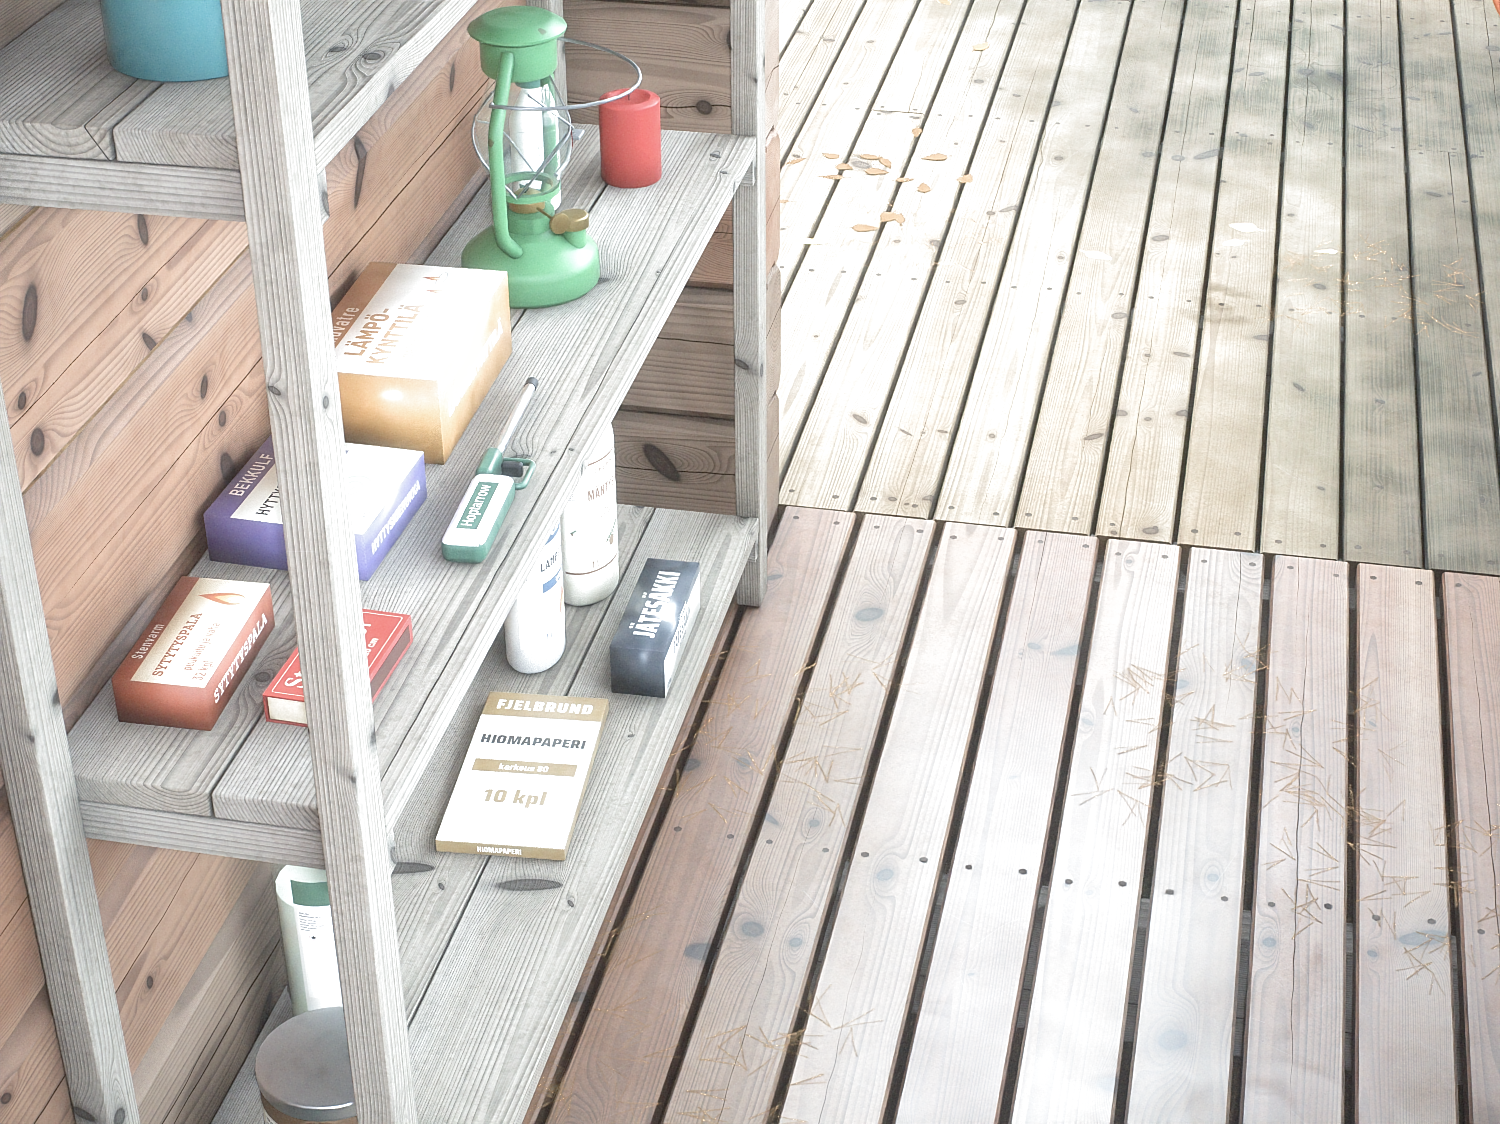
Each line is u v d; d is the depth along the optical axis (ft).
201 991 6.328
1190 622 9.184
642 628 8.117
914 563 9.546
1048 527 9.771
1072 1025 7.325
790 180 12.754
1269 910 7.763
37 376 5.092
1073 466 10.186
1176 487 10.039
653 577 8.386
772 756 8.488
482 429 6.555
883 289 11.641
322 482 4.565
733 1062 7.198
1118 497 9.967
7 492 4.822
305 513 4.605
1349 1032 7.896
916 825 8.149
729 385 9.274
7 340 4.948
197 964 6.265
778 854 8.024
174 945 6.106
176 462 5.828
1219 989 7.455
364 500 5.980
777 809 8.228
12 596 4.886
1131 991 7.992
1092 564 9.535
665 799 8.348
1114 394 10.777
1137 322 11.321
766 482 9.136
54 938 5.329
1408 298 11.528
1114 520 9.813
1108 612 9.245
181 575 5.974
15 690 4.983
